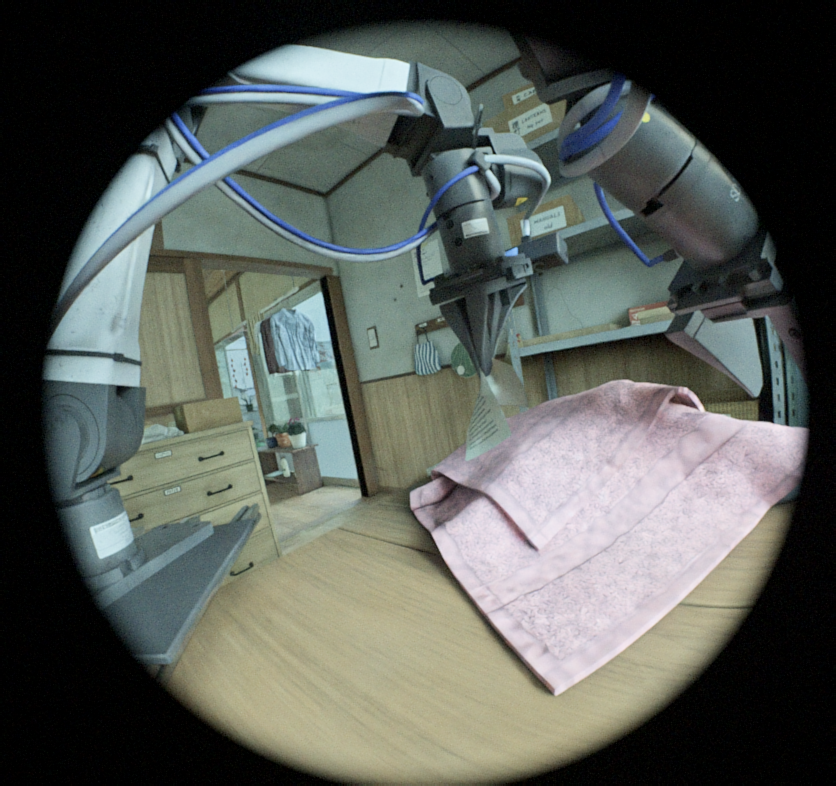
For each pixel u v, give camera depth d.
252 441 1.481
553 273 1.578
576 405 0.281
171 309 1.628
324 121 0.127
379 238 2.225
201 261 1.770
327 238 2.480
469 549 0.226
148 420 1.516
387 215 2.147
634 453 0.251
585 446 0.257
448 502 0.304
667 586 0.159
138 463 1.129
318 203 2.432
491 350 0.329
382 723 0.120
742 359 0.203
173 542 0.256
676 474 0.229
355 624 0.186
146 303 1.534
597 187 0.200
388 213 2.139
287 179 2.187
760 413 1.118
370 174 2.174
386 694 0.135
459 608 0.186
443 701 0.127
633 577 0.174
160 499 1.175
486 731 0.110
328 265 2.473
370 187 2.195
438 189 0.294
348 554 0.274
